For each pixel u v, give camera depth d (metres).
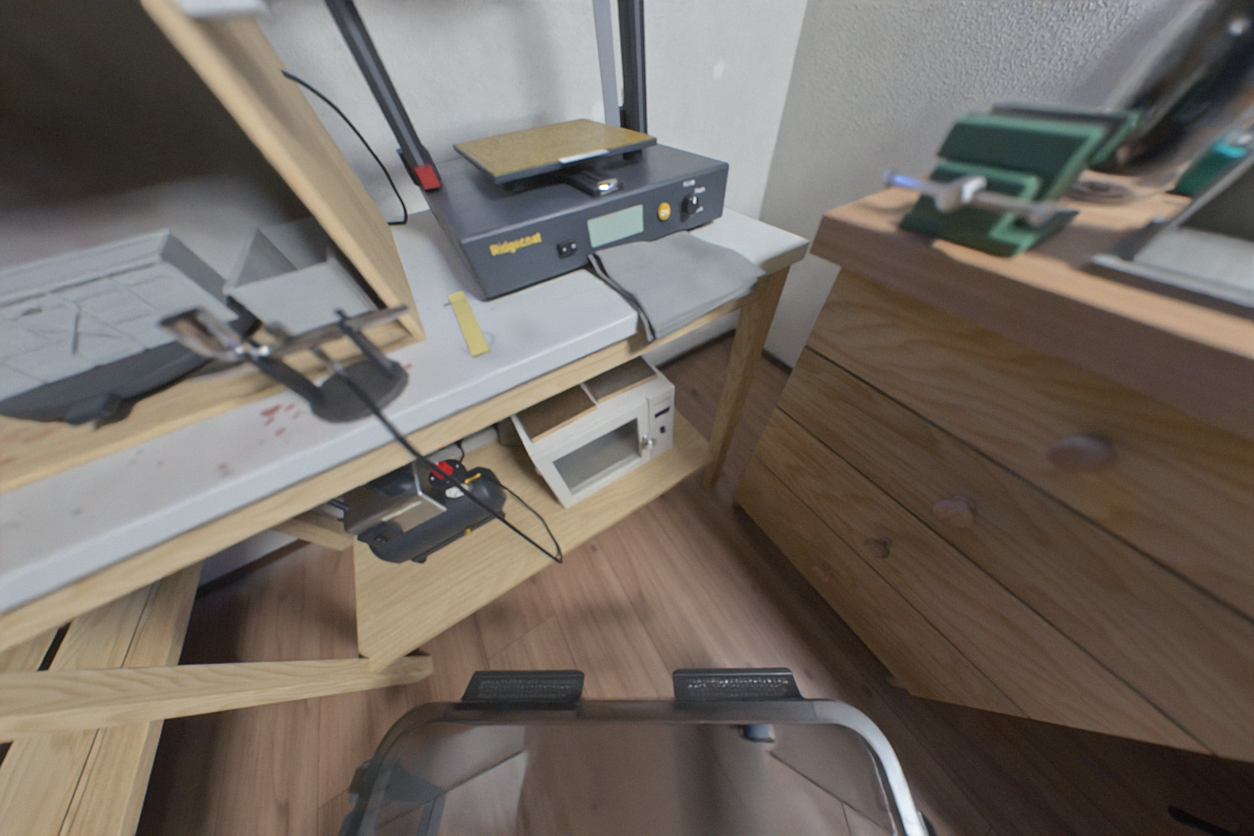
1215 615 0.238
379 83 0.322
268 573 0.923
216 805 0.641
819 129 0.805
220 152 0.340
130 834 0.397
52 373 0.261
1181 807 0.563
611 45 0.416
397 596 0.676
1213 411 0.178
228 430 0.258
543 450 0.583
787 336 1.204
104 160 0.309
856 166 0.777
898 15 0.610
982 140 0.199
